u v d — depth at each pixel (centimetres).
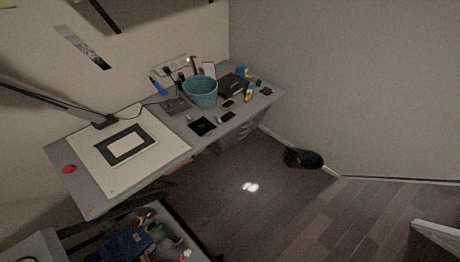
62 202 99.2
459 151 49.4
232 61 93.2
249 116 70.1
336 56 51.0
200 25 62.7
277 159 137.6
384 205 117.3
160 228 89.4
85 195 53.8
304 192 123.1
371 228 110.0
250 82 81.2
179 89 77.7
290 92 80.8
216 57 85.2
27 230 74.5
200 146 62.6
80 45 44.2
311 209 116.8
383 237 107.2
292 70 68.1
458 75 36.3
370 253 102.9
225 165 135.7
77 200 53.0
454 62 35.1
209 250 105.3
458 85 37.6
